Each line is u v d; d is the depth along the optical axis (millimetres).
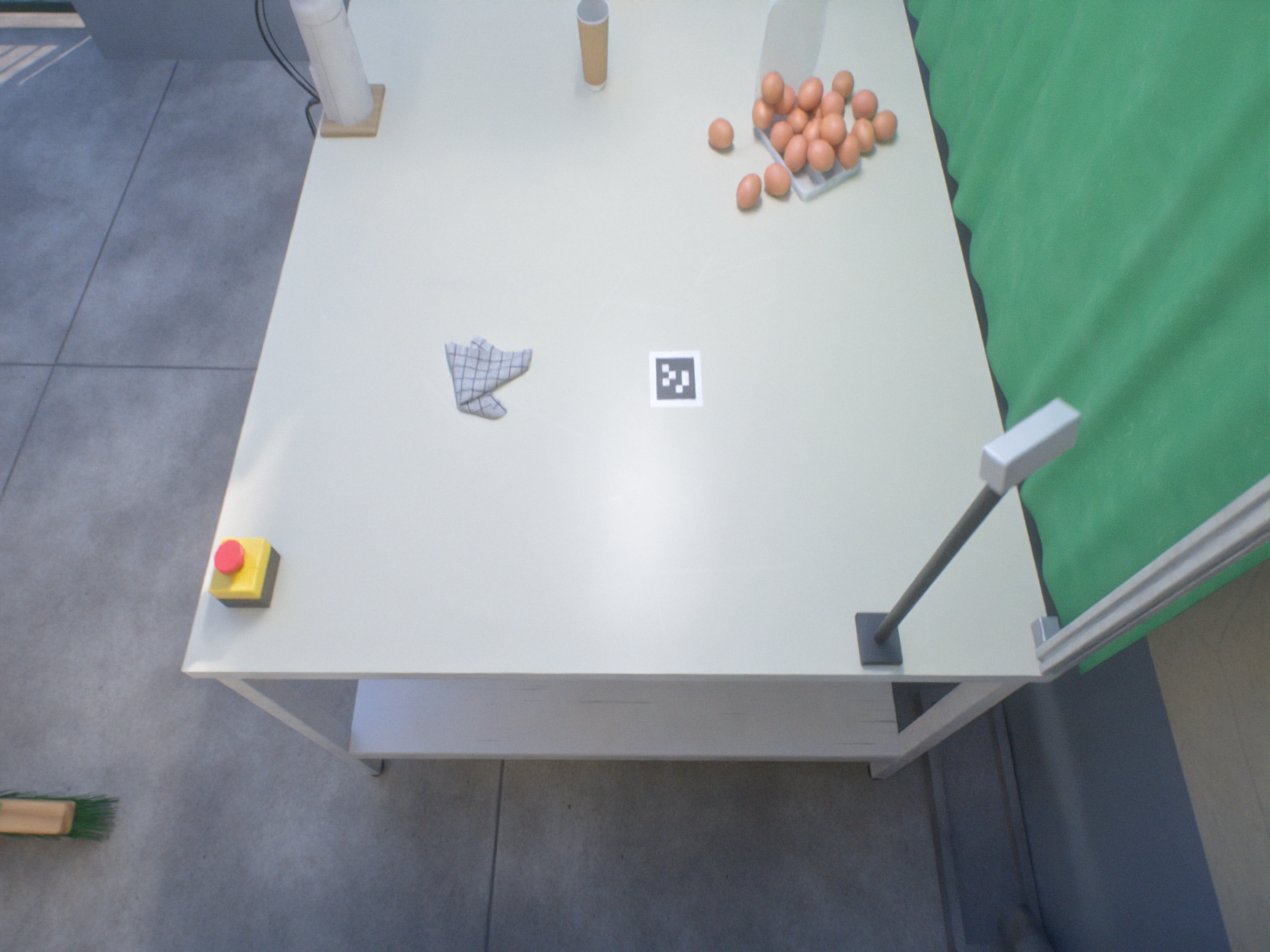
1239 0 700
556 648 996
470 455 1119
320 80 1336
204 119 2540
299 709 1244
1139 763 1206
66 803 1503
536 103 1435
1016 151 1106
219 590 979
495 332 1212
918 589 835
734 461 1108
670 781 1642
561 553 1052
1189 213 768
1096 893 1313
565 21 1536
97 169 2448
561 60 1486
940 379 1162
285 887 1566
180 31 2584
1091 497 934
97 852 1599
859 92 1373
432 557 1052
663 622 1008
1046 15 1024
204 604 1029
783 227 1296
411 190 1346
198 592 1839
